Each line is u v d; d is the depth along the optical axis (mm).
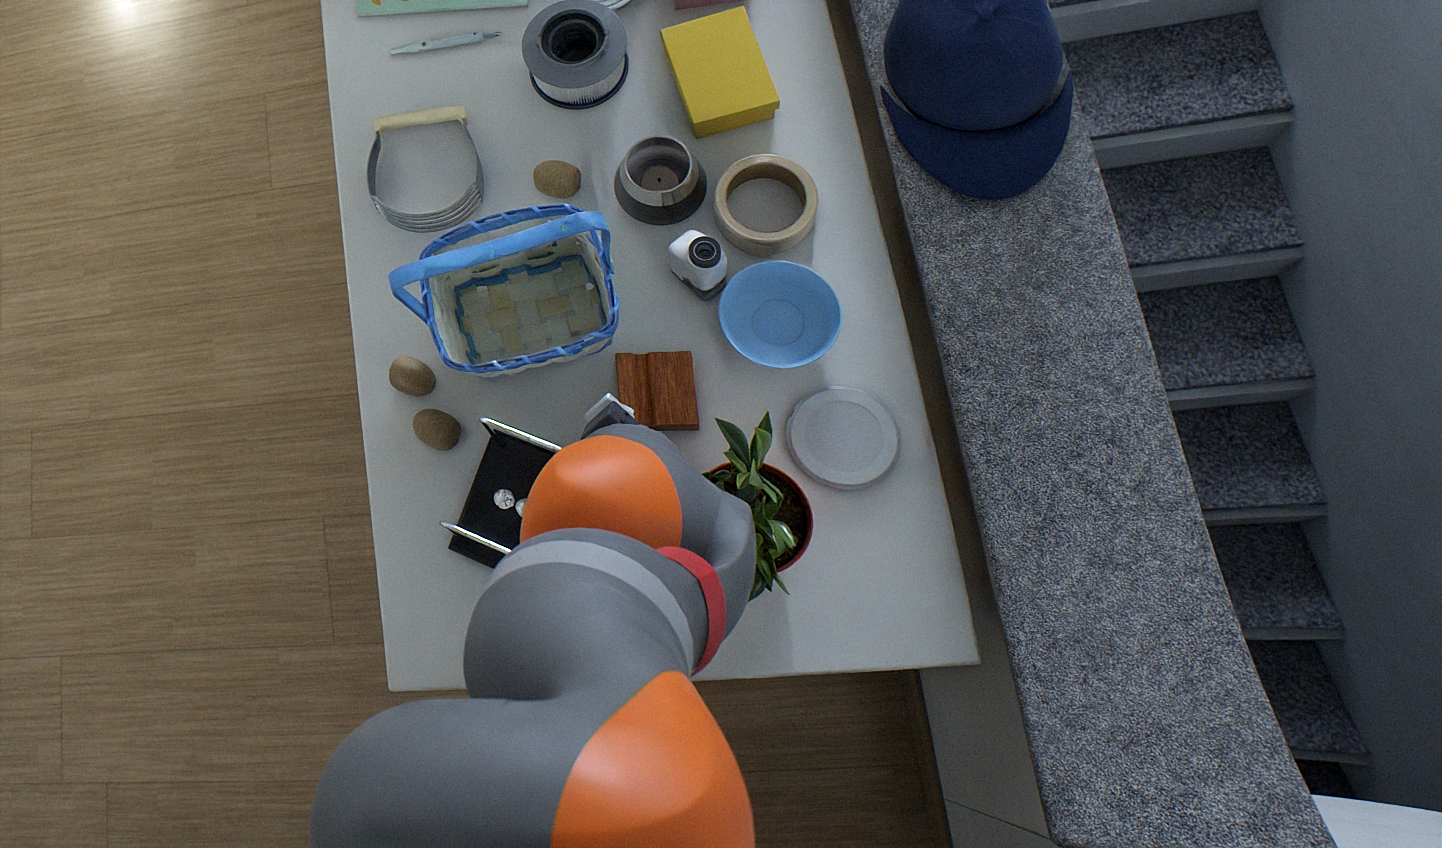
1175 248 2970
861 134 1573
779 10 1502
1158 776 1104
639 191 1417
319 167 2445
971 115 1293
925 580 1267
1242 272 3000
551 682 793
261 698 2169
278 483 2276
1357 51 2574
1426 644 2808
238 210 2476
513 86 1586
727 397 1387
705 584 921
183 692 2218
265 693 2170
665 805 654
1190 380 3023
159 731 2211
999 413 1239
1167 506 1164
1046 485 1205
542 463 1412
